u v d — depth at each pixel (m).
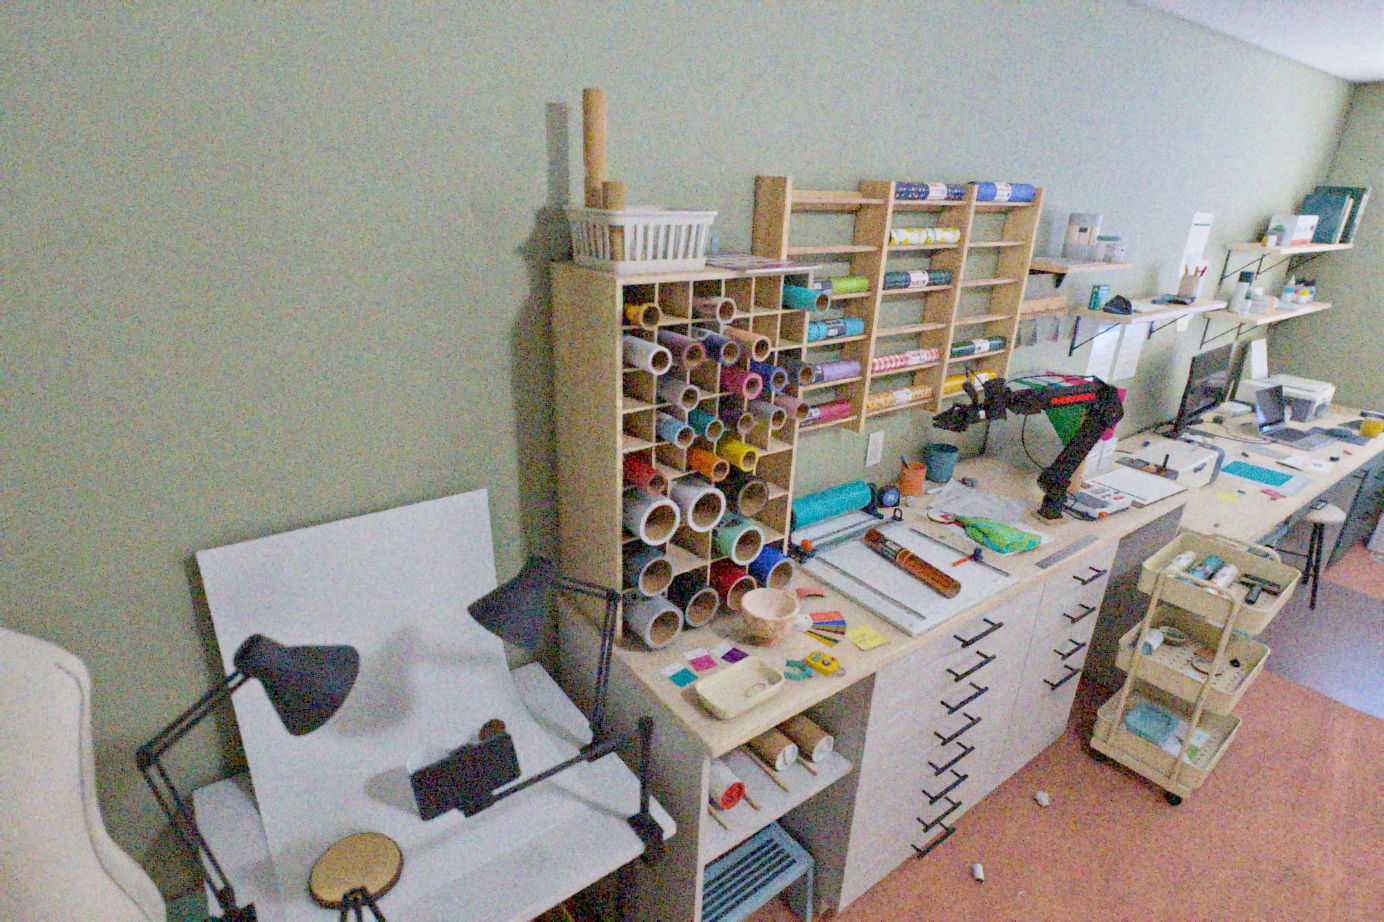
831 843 1.851
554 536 1.694
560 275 1.438
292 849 1.248
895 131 1.941
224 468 1.236
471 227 1.355
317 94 1.146
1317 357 4.303
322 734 1.422
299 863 1.224
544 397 1.561
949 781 2.059
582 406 1.473
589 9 1.357
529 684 1.674
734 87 1.599
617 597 1.364
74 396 1.085
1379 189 3.952
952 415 2.189
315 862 1.209
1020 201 2.243
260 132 1.118
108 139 1.017
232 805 1.331
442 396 1.425
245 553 1.273
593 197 1.363
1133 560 2.735
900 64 1.874
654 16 1.437
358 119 1.190
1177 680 2.258
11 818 0.837
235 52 1.070
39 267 1.017
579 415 1.492
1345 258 4.118
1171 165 2.945
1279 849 2.220
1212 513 2.726
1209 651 2.492
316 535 1.337
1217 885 2.096
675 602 1.604
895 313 2.186
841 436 2.219
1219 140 3.137
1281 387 3.734
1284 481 3.061
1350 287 4.125
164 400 1.154
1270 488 2.981
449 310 1.379
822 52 1.712
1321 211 3.856
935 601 1.746
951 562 1.930
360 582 1.408
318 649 1.064
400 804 1.344
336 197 1.207
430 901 1.173
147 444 1.159
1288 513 2.801
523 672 1.713
